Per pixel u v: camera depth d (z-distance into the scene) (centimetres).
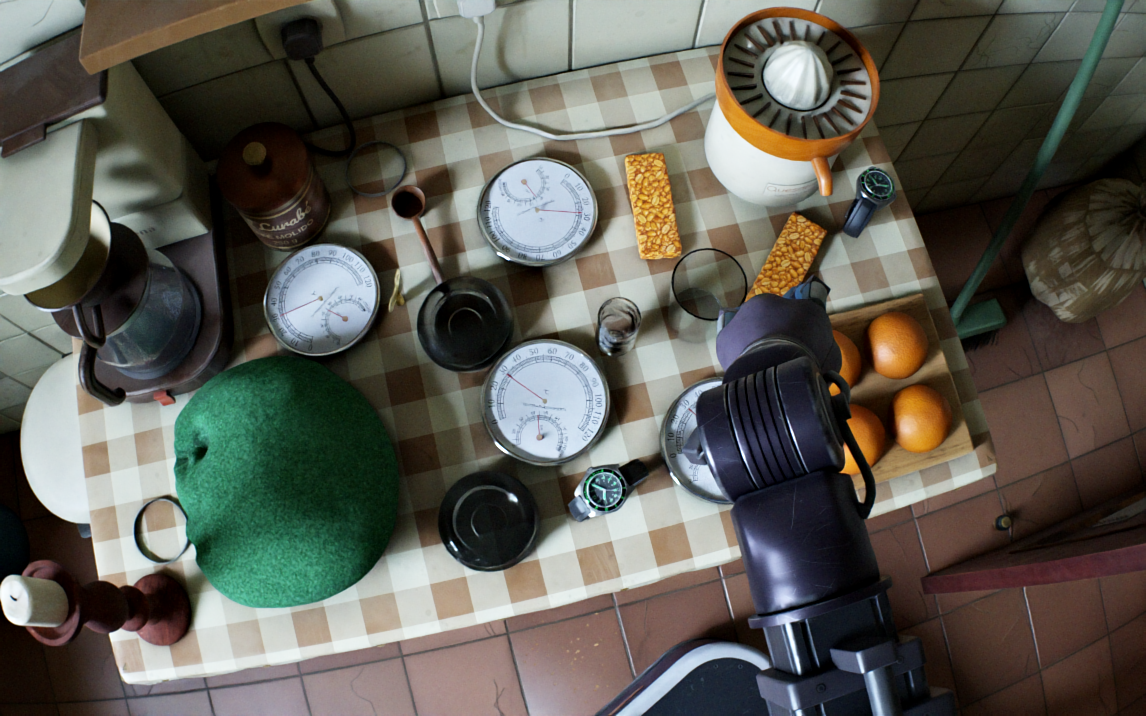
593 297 89.6
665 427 84.4
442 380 87.0
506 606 80.9
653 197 91.2
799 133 78.2
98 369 82.8
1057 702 146.8
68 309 71.0
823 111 79.3
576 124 95.2
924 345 84.3
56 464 116.0
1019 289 171.7
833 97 79.8
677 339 88.4
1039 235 162.8
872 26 101.6
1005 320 157.6
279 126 81.8
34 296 65.2
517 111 95.7
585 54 95.3
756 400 46.4
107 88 61.5
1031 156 157.1
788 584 43.7
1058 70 121.9
